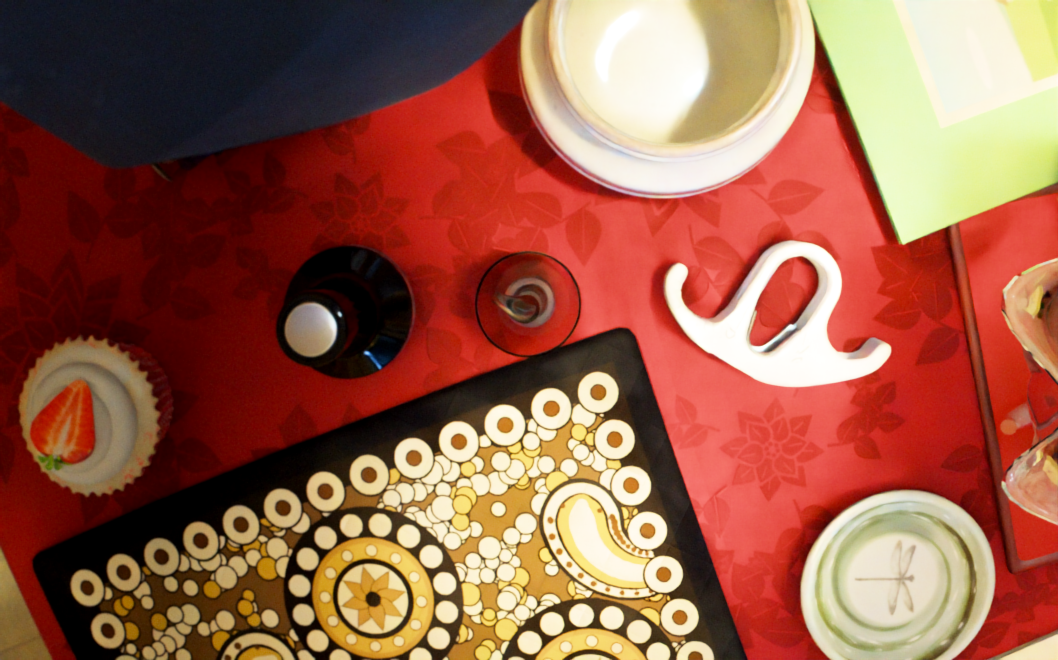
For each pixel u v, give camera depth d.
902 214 0.484
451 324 0.461
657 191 0.399
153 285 0.415
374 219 0.438
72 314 0.406
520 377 0.472
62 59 0.067
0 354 0.399
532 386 0.475
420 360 0.461
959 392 0.537
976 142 0.484
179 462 0.440
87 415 0.367
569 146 0.381
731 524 0.524
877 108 0.467
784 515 0.530
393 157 0.432
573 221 0.463
